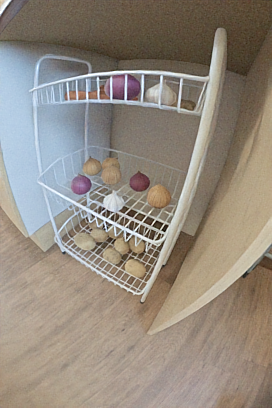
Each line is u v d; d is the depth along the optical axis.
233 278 0.136
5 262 0.555
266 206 0.103
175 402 0.203
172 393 0.237
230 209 0.241
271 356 0.273
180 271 0.633
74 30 0.195
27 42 0.183
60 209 0.685
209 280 0.180
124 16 0.152
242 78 0.369
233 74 0.378
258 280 0.637
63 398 0.175
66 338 0.380
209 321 0.485
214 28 0.143
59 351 0.329
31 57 0.232
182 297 0.287
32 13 0.078
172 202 0.844
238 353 0.338
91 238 0.601
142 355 0.372
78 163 0.678
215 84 0.136
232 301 0.554
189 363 0.339
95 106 0.596
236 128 0.459
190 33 0.195
